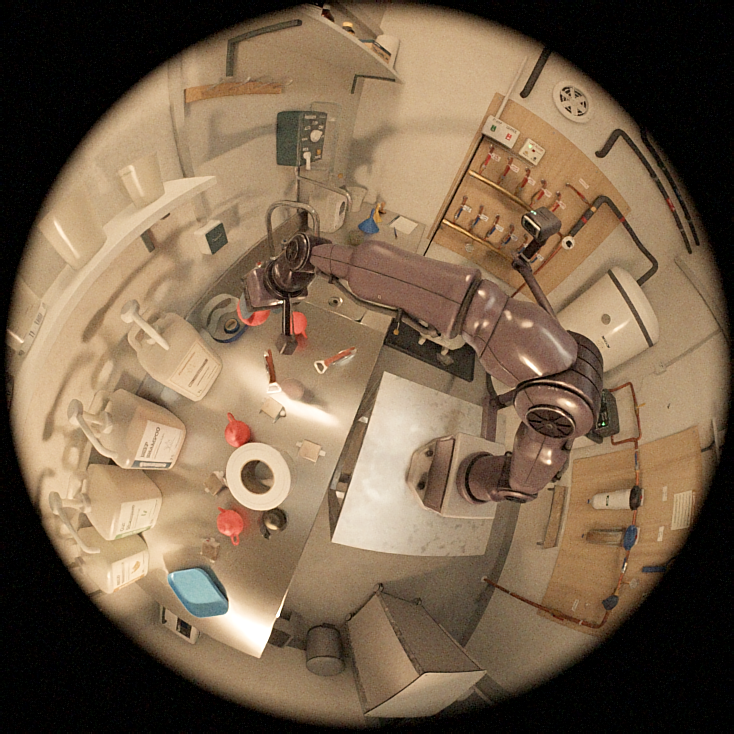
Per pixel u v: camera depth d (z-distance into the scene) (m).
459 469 0.411
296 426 0.529
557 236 0.816
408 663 0.255
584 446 0.893
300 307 0.691
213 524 0.354
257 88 0.180
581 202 0.551
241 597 0.267
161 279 0.350
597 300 0.731
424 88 0.418
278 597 0.299
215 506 0.379
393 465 0.558
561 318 1.047
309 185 0.775
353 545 0.436
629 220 0.394
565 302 1.156
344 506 0.483
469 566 1.072
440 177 0.878
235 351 0.575
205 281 0.524
